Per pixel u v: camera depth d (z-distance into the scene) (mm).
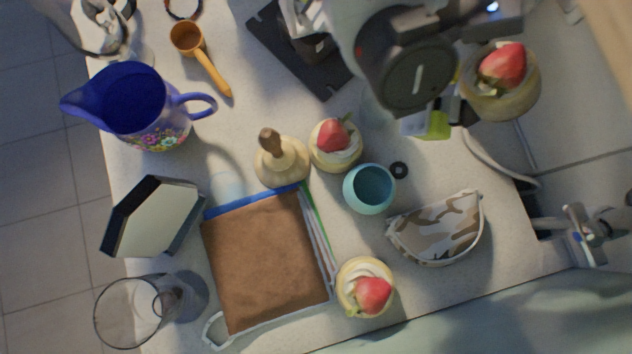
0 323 1321
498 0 252
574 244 490
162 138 447
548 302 396
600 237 342
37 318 1325
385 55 211
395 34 205
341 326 479
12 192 1418
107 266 1362
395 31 204
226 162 524
